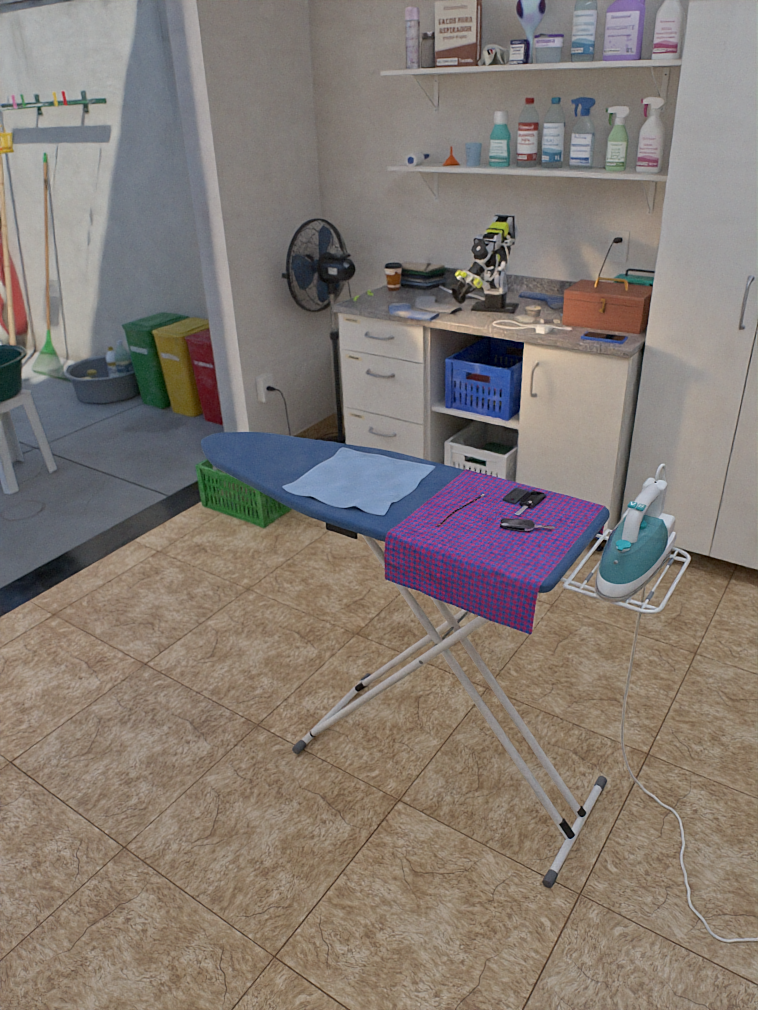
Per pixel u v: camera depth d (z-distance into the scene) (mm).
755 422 2605
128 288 4963
